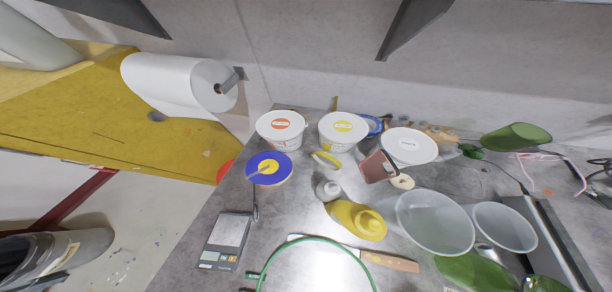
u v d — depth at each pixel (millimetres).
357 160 439
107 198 1186
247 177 373
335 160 349
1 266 752
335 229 334
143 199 1184
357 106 528
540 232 292
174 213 1125
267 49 391
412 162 305
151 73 360
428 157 314
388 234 329
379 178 341
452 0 127
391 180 392
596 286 230
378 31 303
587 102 352
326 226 337
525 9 236
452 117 484
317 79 451
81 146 418
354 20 294
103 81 422
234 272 289
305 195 378
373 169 358
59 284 890
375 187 391
